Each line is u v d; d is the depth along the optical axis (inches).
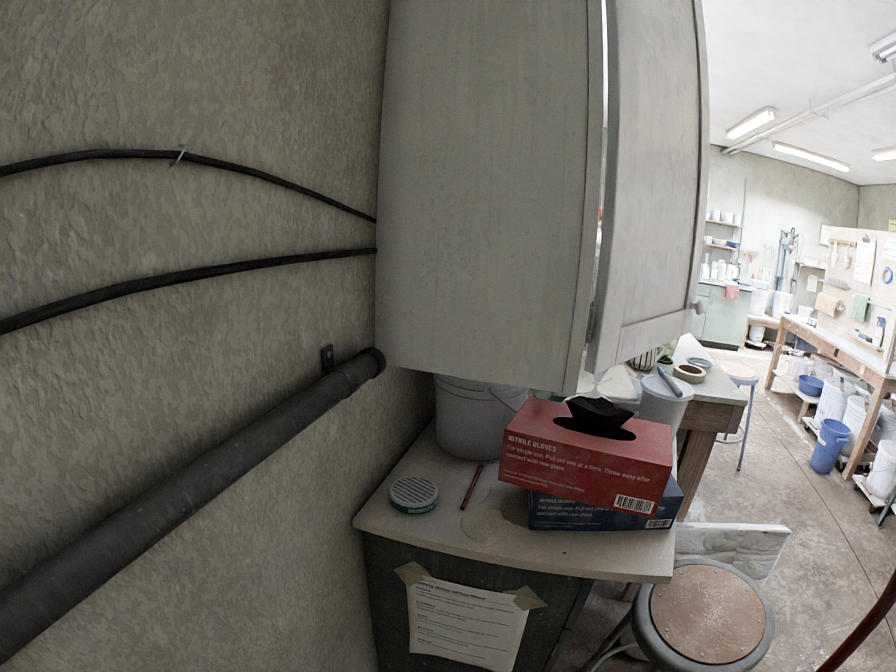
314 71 13.93
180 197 9.67
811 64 59.06
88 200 6.85
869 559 40.75
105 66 6.04
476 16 16.81
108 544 6.72
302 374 17.07
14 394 5.43
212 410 12.08
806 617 35.95
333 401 16.81
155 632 8.77
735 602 23.65
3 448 5.02
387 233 21.48
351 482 22.61
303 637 17.95
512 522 23.19
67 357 6.89
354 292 20.54
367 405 23.64
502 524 23.02
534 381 21.07
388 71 19.01
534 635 22.65
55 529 6.15
